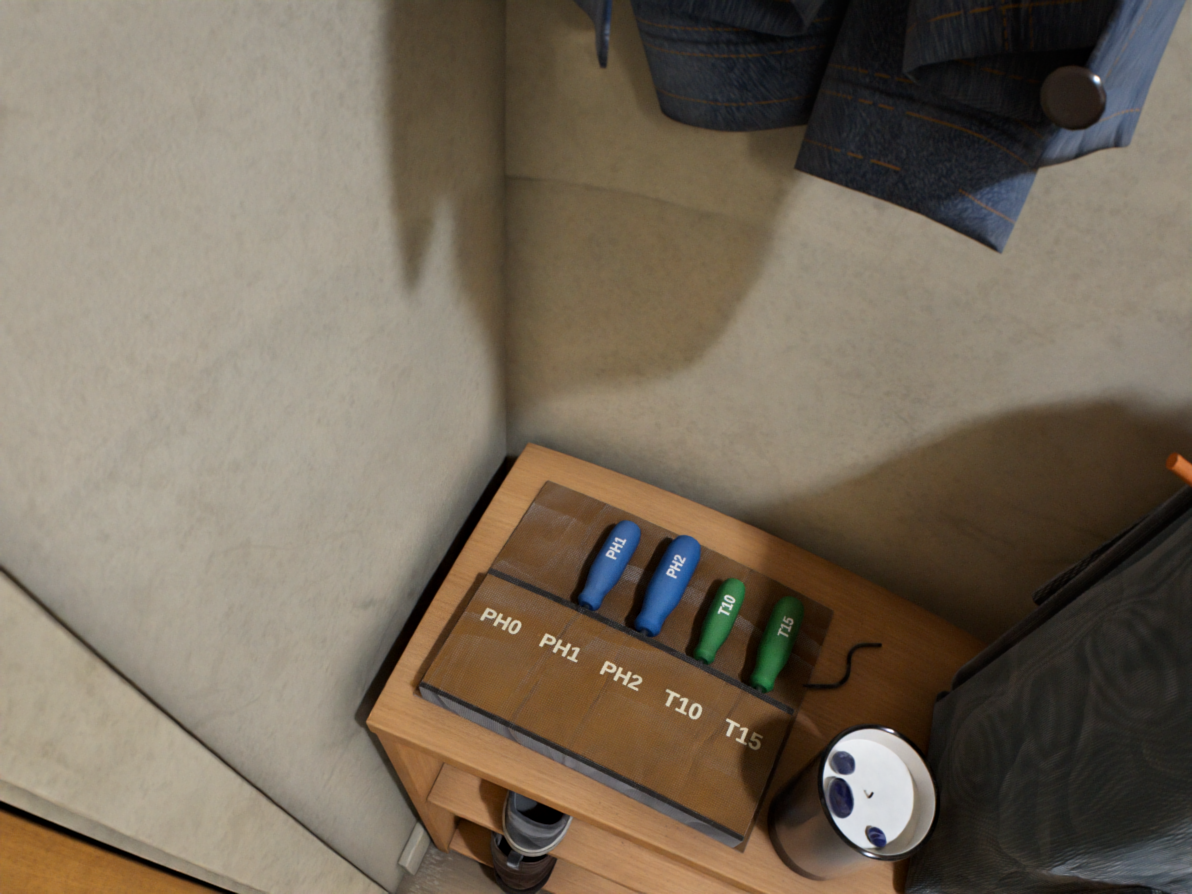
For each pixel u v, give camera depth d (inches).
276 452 10.61
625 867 25.27
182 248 6.26
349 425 12.34
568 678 17.38
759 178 10.06
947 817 15.65
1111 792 10.02
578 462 20.12
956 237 9.29
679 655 17.60
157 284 6.29
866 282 11.32
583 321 15.63
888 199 6.93
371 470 14.12
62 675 7.63
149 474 8.08
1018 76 4.22
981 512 15.57
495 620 17.70
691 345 15.10
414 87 7.66
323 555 13.97
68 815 9.47
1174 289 7.41
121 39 3.49
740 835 16.59
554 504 19.55
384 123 7.75
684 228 11.93
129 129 4.42
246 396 9.11
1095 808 10.39
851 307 12.09
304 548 13.09
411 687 18.17
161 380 7.33
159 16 3.59
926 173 6.18
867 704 18.53
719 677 17.50
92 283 5.44
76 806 8.90
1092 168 6.42
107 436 7.00
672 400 17.15
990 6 3.48
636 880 25.17
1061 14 3.07
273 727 15.28
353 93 6.74
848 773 14.53
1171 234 6.53
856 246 10.61
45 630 7.01
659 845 17.42
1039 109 4.54
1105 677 10.26
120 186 4.87
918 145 5.95
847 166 7.06
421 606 21.29
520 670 17.39
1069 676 11.56
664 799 16.73
